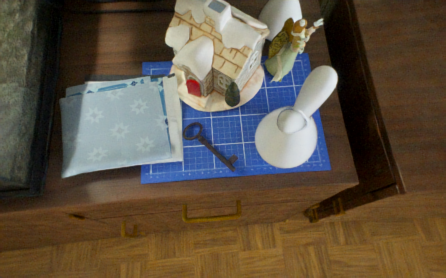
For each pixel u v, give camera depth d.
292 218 1.171
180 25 0.451
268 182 0.487
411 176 0.475
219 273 1.101
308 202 0.668
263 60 0.565
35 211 0.471
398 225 1.174
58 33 0.567
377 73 0.538
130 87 0.527
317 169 0.494
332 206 0.751
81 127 0.500
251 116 0.525
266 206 0.683
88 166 0.464
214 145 0.505
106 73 0.551
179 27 0.451
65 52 0.563
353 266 1.121
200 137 0.498
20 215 0.486
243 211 0.736
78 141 0.491
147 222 0.768
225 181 0.487
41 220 0.565
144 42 0.576
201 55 0.433
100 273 1.098
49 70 0.523
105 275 1.096
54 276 1.095
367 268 1.120
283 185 0.486
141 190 0.479
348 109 0.626
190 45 0.443
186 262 1.112
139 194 0.477
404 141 0.495
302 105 0.384
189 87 0.491
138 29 0.585
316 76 0.352
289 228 1.159
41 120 0.487
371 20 0.576
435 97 0.523
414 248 1.148
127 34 0.581
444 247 1.153
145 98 0.519
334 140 0.515
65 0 0.602
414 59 0.548
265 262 1.117
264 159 0.473
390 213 0.786
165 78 0.536
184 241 1.136
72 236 0.880
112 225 0.749
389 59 0.547
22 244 0.916
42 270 1.102
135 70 0.555
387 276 1.114
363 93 0.565
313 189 0.509
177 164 0.493
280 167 0.469
